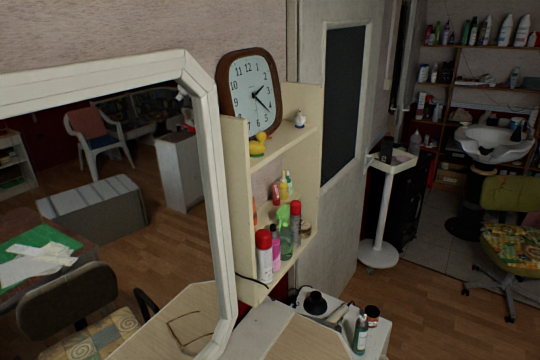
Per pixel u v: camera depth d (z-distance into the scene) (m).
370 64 1.862
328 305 1.588
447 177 3.689
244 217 0.948
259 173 1.262
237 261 1.046
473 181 2.864
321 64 1.376
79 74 0.515
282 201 1.346
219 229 0.924
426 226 3.183
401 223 2.667
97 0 0.626
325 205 1.776
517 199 2.326
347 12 1.469
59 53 0.590
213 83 0.780
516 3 3.016
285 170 1.396
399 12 2.481
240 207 0.941
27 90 0.459
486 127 2.902
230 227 1.000
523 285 2.469
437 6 3.353
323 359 1.183
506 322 2.177
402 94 2.733
